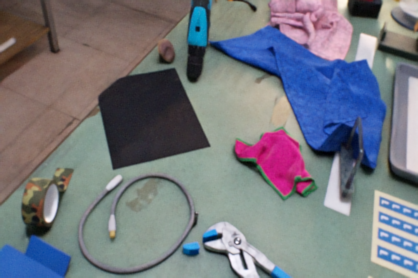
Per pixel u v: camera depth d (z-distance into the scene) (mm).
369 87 989
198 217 660
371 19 1296
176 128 837
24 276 576
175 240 647
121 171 741
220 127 853
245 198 722
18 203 671
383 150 848
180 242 638
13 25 2233
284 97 950
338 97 937
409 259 660
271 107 919
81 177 722
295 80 977
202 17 917
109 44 2485
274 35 1130
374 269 642
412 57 1122
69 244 625
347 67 1012
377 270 641
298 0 1210
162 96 909
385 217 718
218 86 958
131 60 2381
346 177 744
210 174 755
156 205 693
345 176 745
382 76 1056
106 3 2869
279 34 1129
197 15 916
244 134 844
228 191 730
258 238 664
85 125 820
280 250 651
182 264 618
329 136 785
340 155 825
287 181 749
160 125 839
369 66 1041
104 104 870
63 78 2196
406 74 1059
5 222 643
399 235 692
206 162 777
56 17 2663
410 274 640
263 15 1247
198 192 722
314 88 962
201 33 923
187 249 621
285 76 982
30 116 1956
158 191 715
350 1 1305
